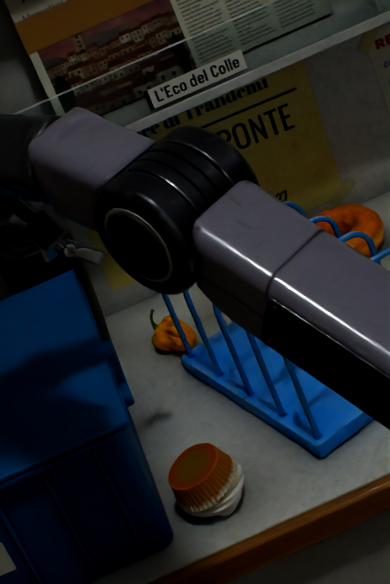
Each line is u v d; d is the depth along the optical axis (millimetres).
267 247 820
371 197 1686
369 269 814
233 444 1397
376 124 1642
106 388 1269
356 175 1668
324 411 1361
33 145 898
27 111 1533
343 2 1528
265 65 1466
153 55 1486
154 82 1496
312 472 1323
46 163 891
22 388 1317
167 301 1474
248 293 822
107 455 1238
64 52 1468
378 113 1636
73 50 1469
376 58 1603
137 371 1560
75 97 1486
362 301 799
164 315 1635
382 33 1590
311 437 1336
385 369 779
